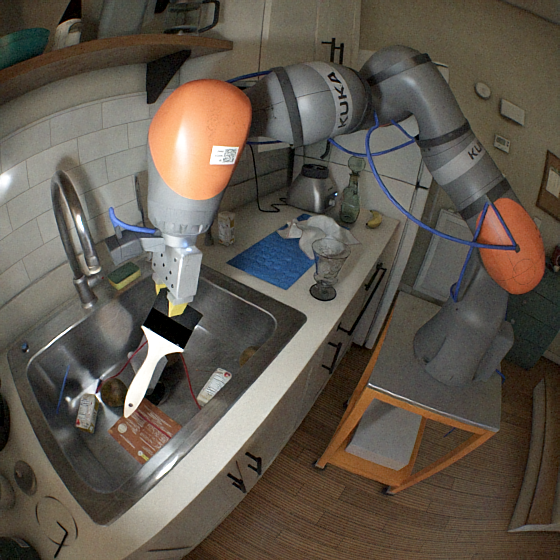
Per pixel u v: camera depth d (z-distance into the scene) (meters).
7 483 0.125
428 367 0.606
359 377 1.518
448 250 1.767
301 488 0.985
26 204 0.398
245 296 0.656
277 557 0.674
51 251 0.509
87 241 0.357
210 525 0.653
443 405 0.527
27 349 0.422
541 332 1.270
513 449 0.953
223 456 0.352
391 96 0.383
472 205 0.400
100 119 0.483
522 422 1.097
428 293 2.017
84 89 0.396
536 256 0.330
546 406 0.962
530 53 0.536
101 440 0.472
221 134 0.270
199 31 0.420
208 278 0.703
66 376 0.495
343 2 0.570
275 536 0.773
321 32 0.574
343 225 1.027
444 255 1.803
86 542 0.141
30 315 0.477
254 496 0.940
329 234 0.916
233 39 0.477
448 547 0.548
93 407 0.511
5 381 0.330
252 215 1.044
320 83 0.297
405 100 0.373
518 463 0.845
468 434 1.142
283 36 0.474
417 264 2.025
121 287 0.639
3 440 0.203
